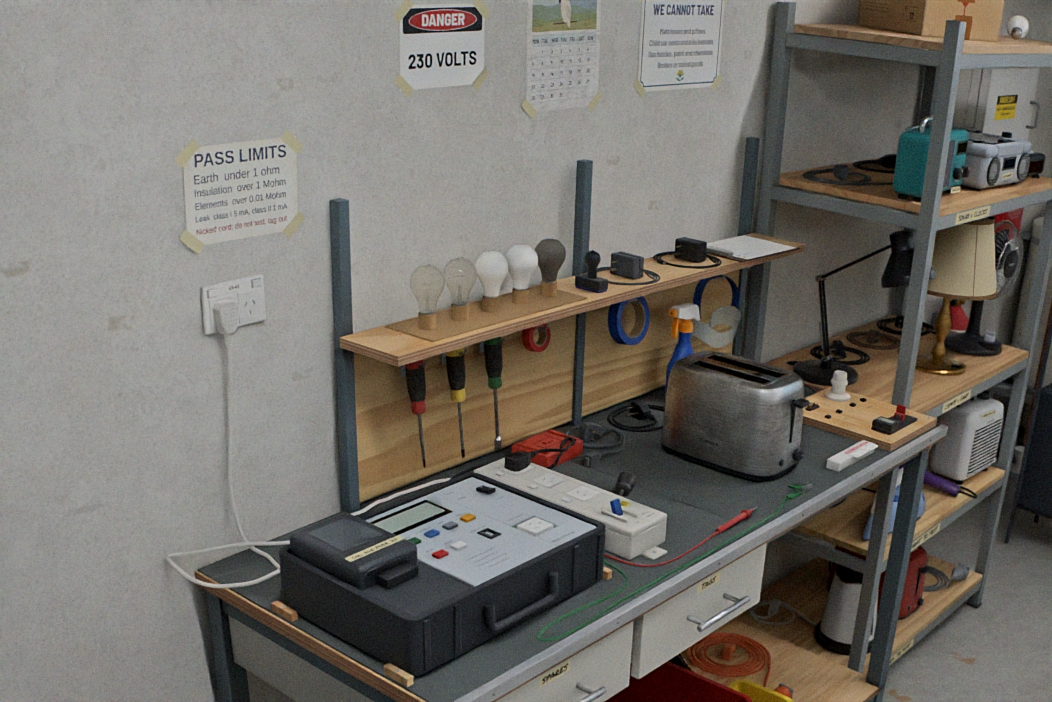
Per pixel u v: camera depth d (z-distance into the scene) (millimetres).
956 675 3519
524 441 2447
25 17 1457
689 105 2593
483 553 1872
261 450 2032
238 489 2023
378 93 1946
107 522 1840
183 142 1705
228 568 1997
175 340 1821
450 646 1760
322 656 1821
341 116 1906
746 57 2690
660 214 2653
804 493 2368
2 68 1460
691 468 2447
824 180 2851
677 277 2464
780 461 2393
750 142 2767
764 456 2369
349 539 1818
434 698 1697
